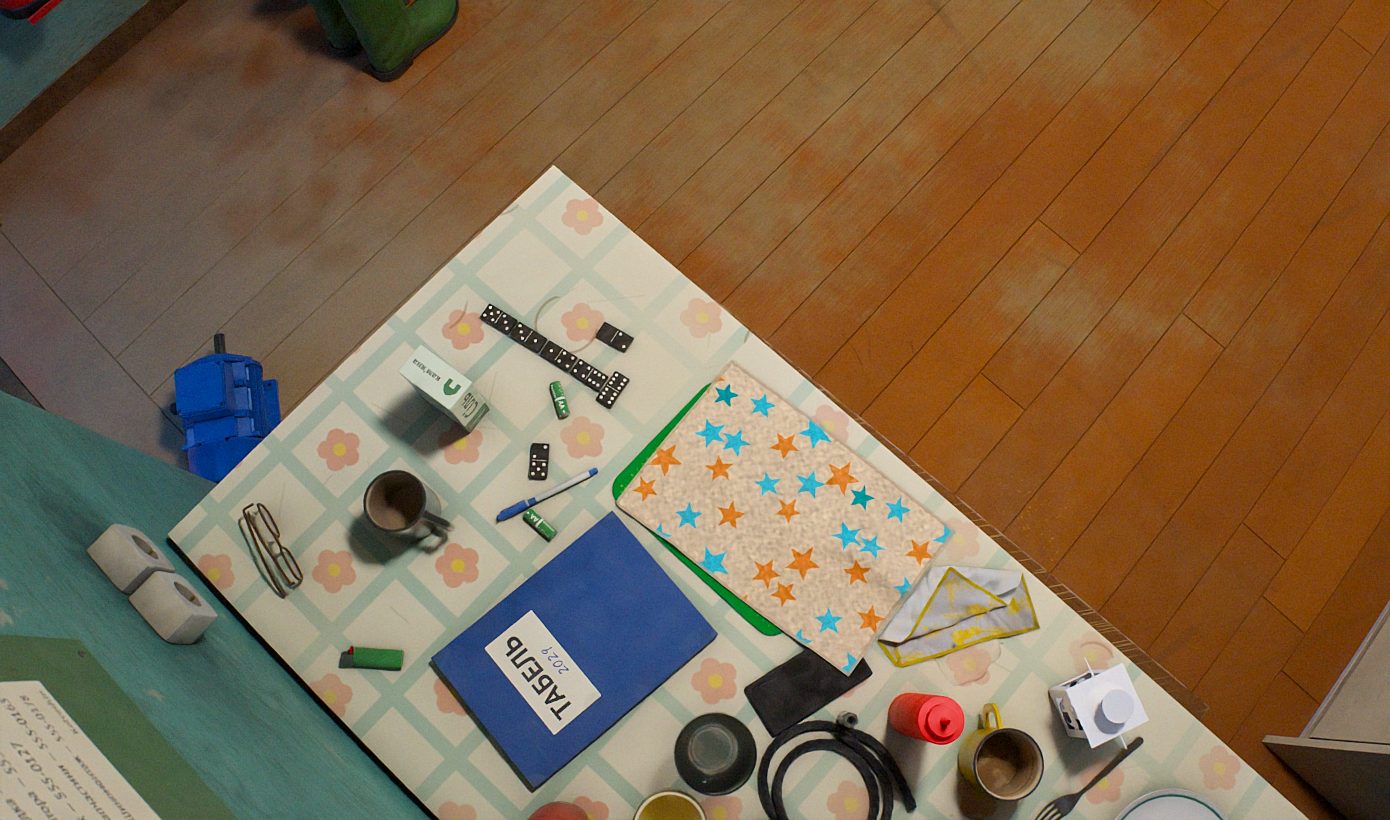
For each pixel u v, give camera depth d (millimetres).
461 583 1314
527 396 1380
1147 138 2334
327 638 1294
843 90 2356
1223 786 1251
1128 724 1187
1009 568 1325
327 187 2281
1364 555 2078
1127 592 2057
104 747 715
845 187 2289
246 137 2315
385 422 1369
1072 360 2188
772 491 1344
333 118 2328
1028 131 2334
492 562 1322
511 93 2346
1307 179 2314
